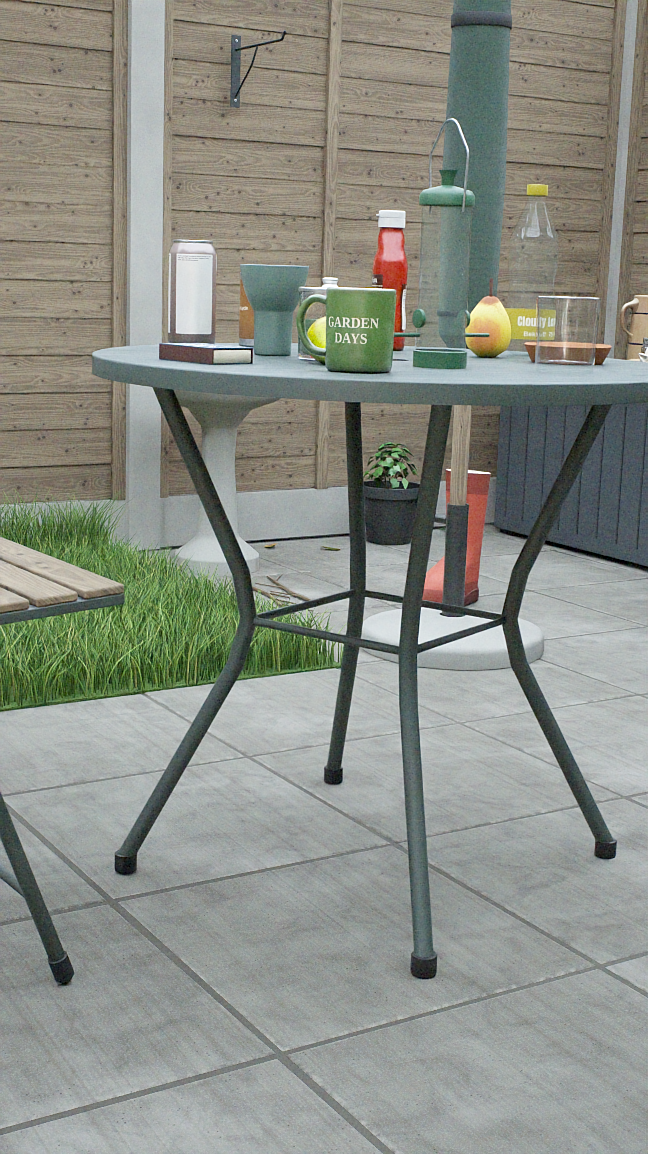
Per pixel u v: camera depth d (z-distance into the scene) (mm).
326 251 4679
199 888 2080
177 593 3569
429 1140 1490
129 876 2113
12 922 1957
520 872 2166
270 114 4511
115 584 1770
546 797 2481
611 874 2168
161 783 2105
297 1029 1701
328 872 2148
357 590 2280
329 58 4563
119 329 4372
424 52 4748
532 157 5036
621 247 5253
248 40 4431
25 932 1927
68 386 4339
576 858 2224
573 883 2133
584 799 2203
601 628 3695
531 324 2216
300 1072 1613
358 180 4707
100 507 4448
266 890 2080
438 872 2163
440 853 2227
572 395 1701
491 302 2142
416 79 4748
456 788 2512
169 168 4359
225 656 3116
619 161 5191
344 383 1657
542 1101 1566
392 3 4653
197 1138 1484
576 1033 1710
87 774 2526
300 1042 1673
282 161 4563
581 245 5216
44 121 4159
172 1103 1545
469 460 5118
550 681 3195
